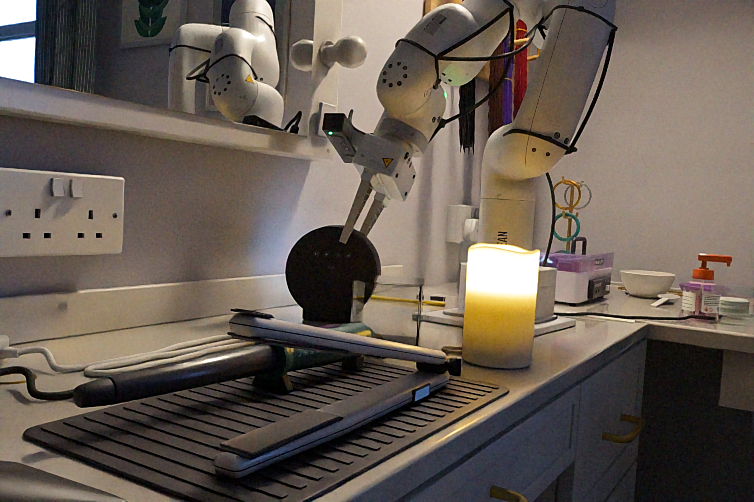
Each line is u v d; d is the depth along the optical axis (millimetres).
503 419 584
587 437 857
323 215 1156
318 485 389
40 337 725
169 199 874
